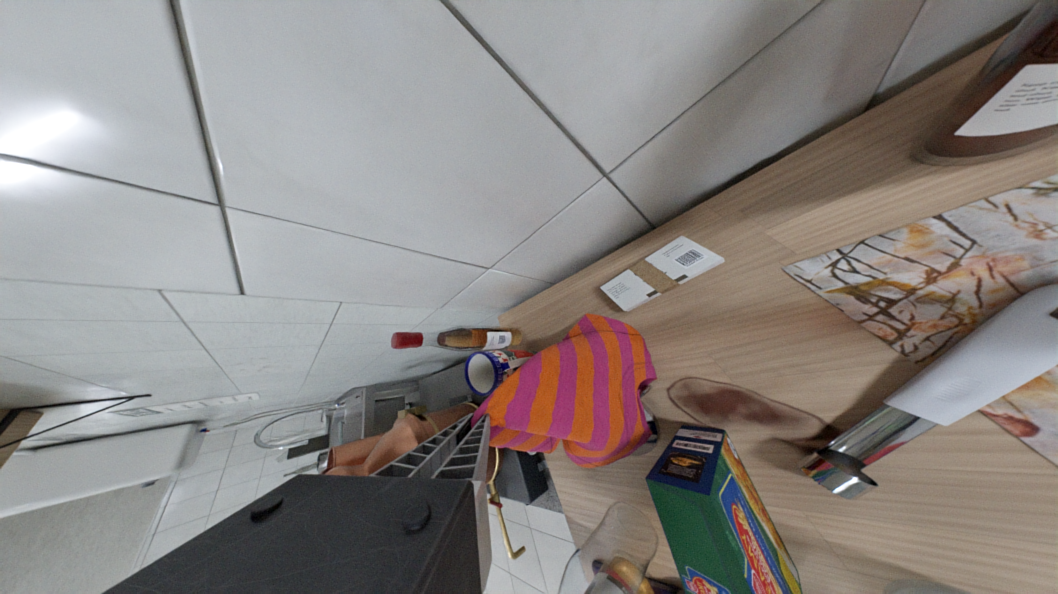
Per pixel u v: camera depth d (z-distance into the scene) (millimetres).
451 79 127
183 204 158
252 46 102
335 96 123
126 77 102
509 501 1475
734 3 123
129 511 1682
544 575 1217
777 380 201
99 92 104
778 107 188
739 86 165
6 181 126
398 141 150
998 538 132
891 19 146
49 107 105
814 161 207
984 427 139
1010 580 128
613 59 134
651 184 241
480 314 515
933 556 143
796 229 208
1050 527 123
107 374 383
